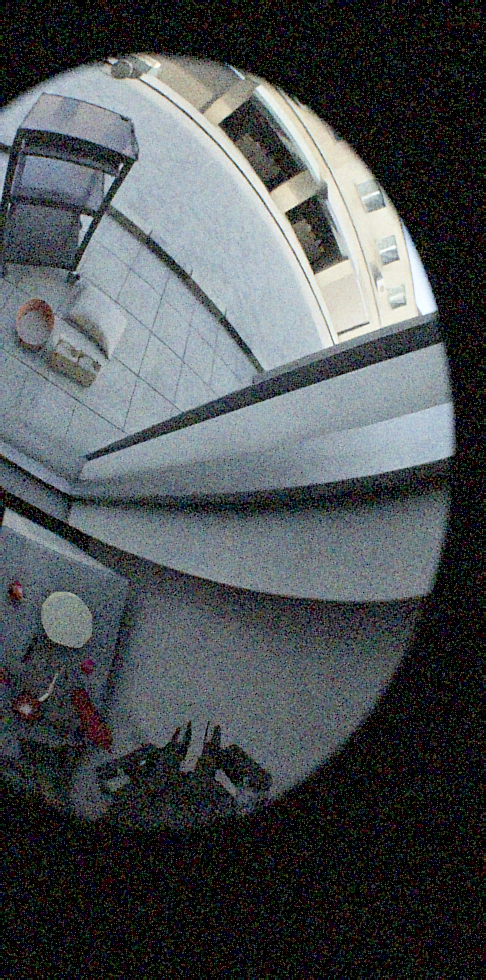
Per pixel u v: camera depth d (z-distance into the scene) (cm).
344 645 22.0
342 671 20.0
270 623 35.4
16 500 133.5
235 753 10.1
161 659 52.3
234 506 37.9
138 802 5.4
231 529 36.7
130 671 58.7
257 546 31.6
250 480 32.2
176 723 39.4
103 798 37.1
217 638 43.2
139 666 56.9
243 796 5.9
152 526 54.3
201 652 44.6
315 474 23.9
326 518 24.0
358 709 13.7
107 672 53.5
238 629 40.3
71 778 51.7
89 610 54.0
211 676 39.7
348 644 21.5
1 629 39.8
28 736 35.0
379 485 17.8
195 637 47.6
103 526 75.1
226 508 39.1
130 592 73.5
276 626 34.2
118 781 8.8
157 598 62.7
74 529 137.9
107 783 8.5
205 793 6.8
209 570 37.2
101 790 8.3
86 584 54.8
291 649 29.7
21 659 41.0
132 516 62.8
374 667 15.3
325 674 22.3
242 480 33.4
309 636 28.1
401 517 14.7
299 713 22.1
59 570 51.3
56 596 47.8
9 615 41.9
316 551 23.7
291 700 24.7
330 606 27.3
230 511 38.2
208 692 38.2
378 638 17.1
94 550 105.7
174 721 40.1
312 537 24.9
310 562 23.9
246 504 36.0
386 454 16.1
